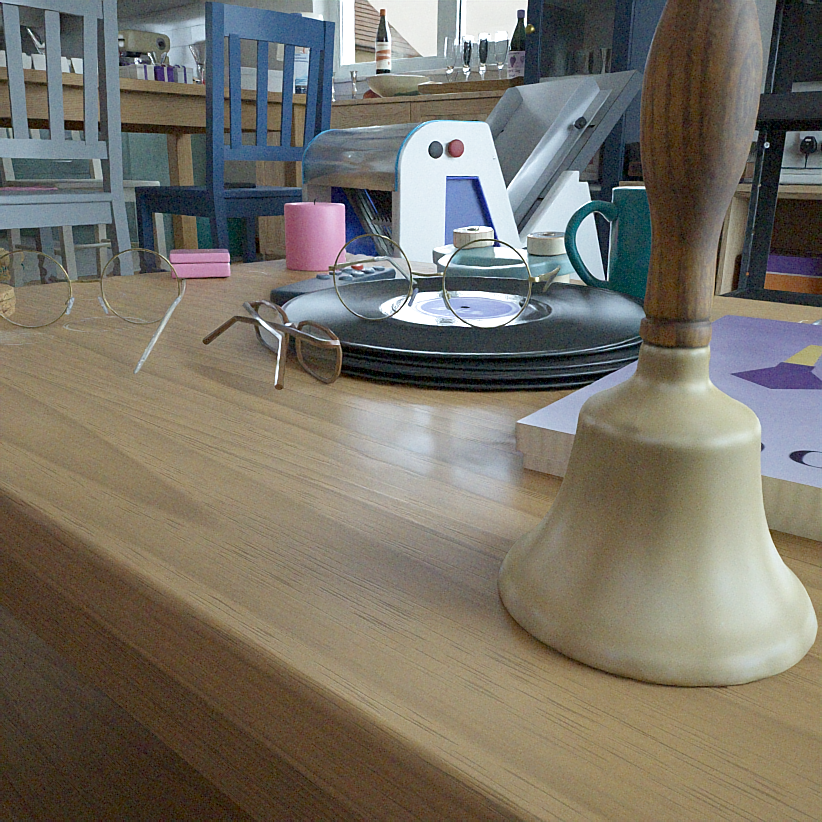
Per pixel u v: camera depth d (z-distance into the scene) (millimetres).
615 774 153
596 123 1740
